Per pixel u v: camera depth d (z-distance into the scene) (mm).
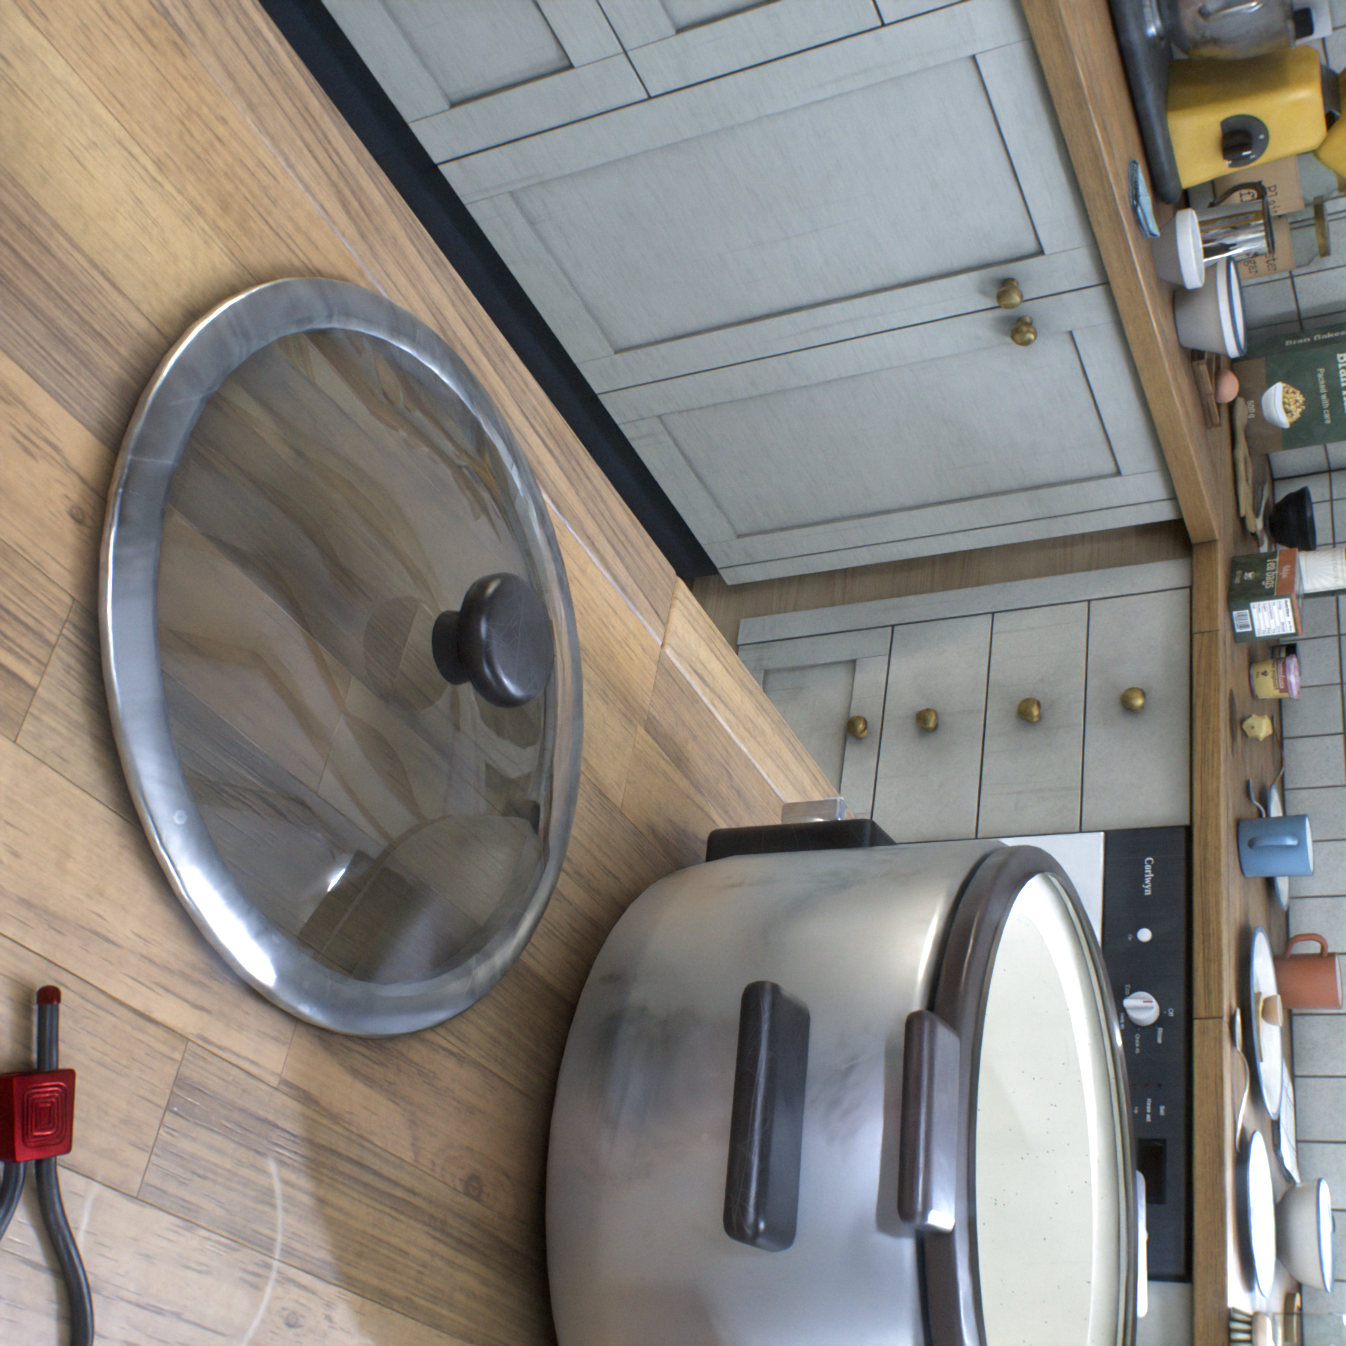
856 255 2035
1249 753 2428
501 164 1994
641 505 2641
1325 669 2844
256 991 455
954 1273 479
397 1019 496
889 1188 489
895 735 2455
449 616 497
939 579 2605
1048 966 671
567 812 597
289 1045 465
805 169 1933
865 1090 504
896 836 2359
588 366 2285
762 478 2447
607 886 640
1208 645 2270
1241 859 2213
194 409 439
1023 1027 693
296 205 505
